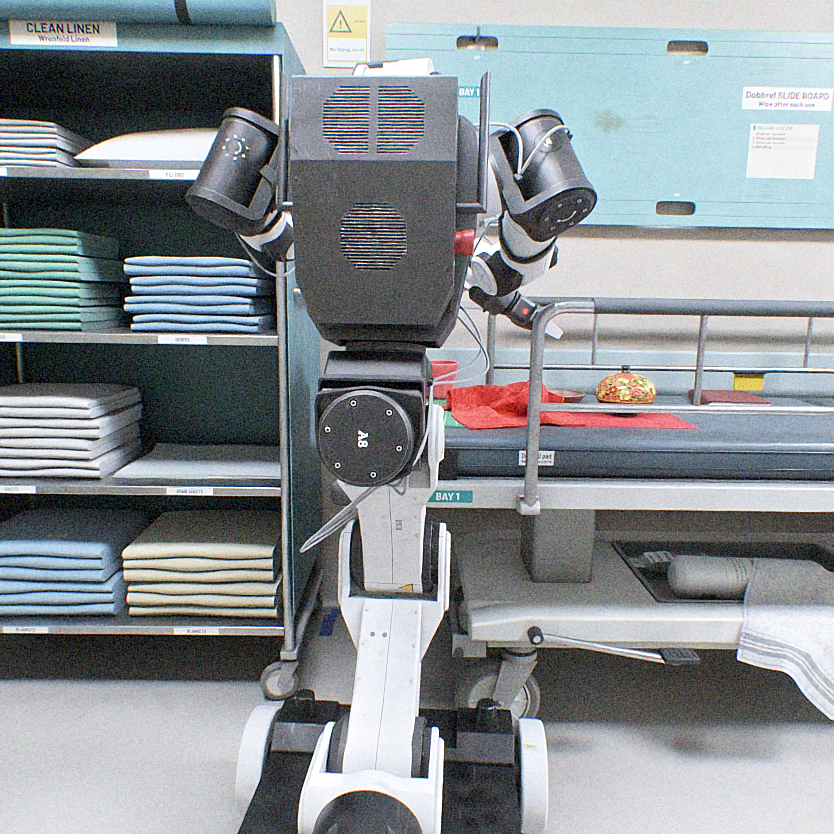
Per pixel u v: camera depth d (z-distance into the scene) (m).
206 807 1.378
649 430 1.475
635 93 1.974
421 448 0.885
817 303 1.270
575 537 1.656
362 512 1.122
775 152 2.006
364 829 0.862
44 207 1.991
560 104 1.977
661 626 1.496
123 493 1.636
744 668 1.929
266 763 1.340
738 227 2.082
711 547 1.966
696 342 2.142
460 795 1.186
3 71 1.609
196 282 1.619
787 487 1.380
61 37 1.433
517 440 1.388
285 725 1.306
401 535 1.153
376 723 1.077
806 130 1.997
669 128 1.992
